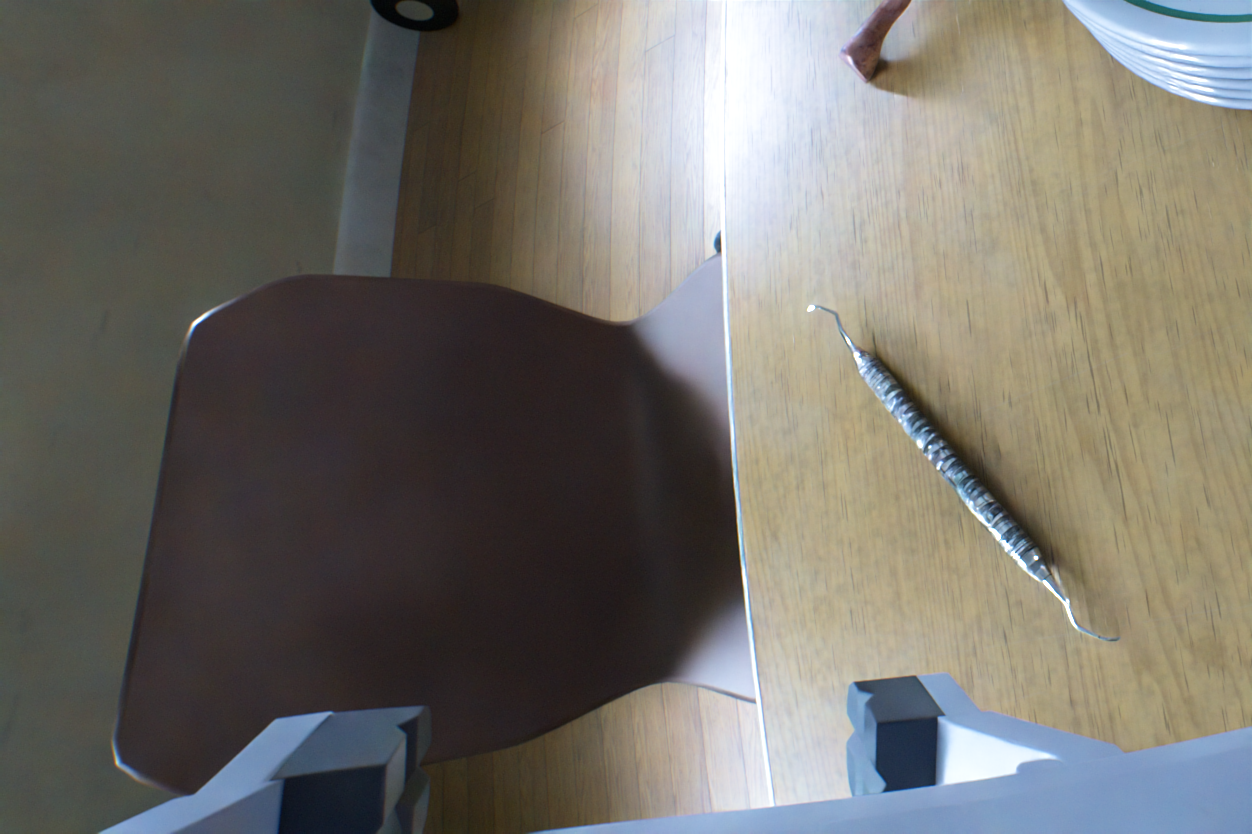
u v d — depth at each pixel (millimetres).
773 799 309
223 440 501
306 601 507
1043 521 289
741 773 1161
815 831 63
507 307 690
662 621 700
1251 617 258
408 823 85
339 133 1780
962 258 322
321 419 548
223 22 1606
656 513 731
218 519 487
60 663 1228
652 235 1441
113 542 1302
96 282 1355
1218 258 285
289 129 1680
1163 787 76
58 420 1281
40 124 1343
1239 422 272
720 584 695
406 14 1841
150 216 1436
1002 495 297
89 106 1399
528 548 640
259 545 498
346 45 1831
